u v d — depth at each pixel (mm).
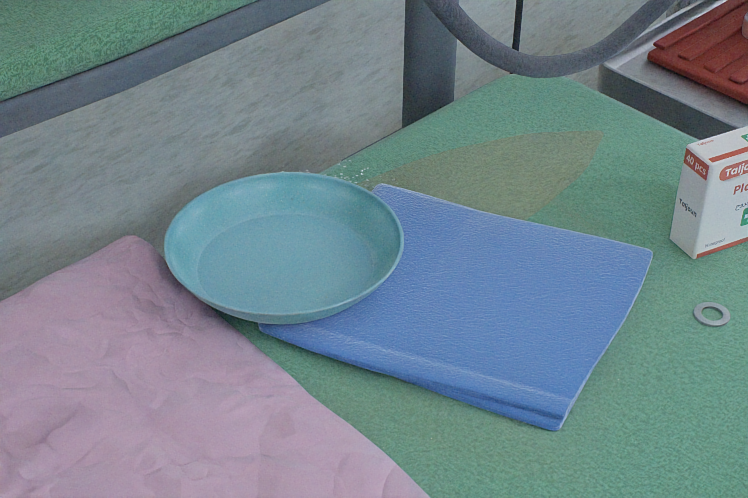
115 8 796
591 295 832
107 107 1027
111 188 1068
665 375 794
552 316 817
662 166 965
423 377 773
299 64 1160
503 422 762
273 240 864
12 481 718
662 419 765
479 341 798
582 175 955
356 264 845
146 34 799
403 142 985
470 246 870
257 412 761
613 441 751
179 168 1113
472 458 740
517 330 807
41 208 1026
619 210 922
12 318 809
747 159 845
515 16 1274
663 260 879
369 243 860
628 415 767
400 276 846
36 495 711
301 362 799
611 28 1500
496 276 846
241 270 839
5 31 773
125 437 744
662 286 858
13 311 815
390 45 1237
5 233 1012
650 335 821
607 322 813
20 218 1016
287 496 712
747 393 783
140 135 1065
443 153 973
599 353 792
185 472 726
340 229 874
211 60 1083
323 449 740
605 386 786
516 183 944
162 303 828
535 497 718
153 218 1118
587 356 789
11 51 756
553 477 730
